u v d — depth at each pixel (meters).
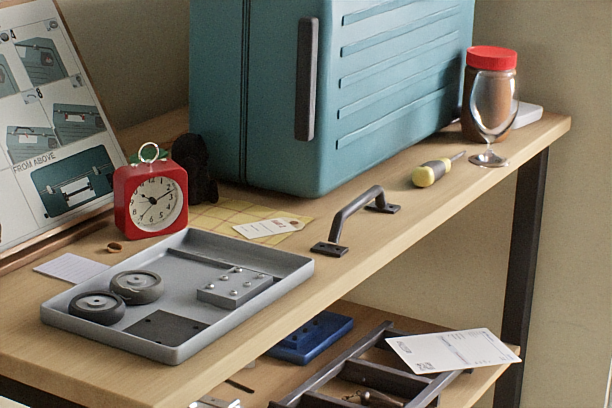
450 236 2.507
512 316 2.371
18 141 1.586
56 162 1.628
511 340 2.386
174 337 1.334
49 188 1.602
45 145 1.622
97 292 1.398
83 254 1.561
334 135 1.736
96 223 1.633
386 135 1.891
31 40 1.666
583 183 2.331
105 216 1.657
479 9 2.340
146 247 1.592
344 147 1.772
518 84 2.342
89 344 1.326
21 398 1.359
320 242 1.619
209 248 1.589
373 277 2.626
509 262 2.343
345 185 1.851
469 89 2.060
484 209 2.452
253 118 1.749
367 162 1.850
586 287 2.387
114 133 1.737
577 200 2.347
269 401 2.011
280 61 1.701
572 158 2.329
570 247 2.381
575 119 2.304
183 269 1.522
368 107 1.815
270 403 2.008
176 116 2.161
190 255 1.553
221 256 1.566
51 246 1.557
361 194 1.682
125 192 1.580
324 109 1.700
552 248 2.401
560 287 2.415
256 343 1.364
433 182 1.854
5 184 1.544
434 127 2.055
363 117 1.807
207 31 1.748
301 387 2.093
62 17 1.732
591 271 2.372
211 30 1.744
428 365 2.194
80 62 1.729
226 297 1.417
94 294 1.397
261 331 1.376
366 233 1.669
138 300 1.412
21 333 1.342
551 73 2.303
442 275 2.541
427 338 2.302
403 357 2.221
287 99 1.712
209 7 1.735
